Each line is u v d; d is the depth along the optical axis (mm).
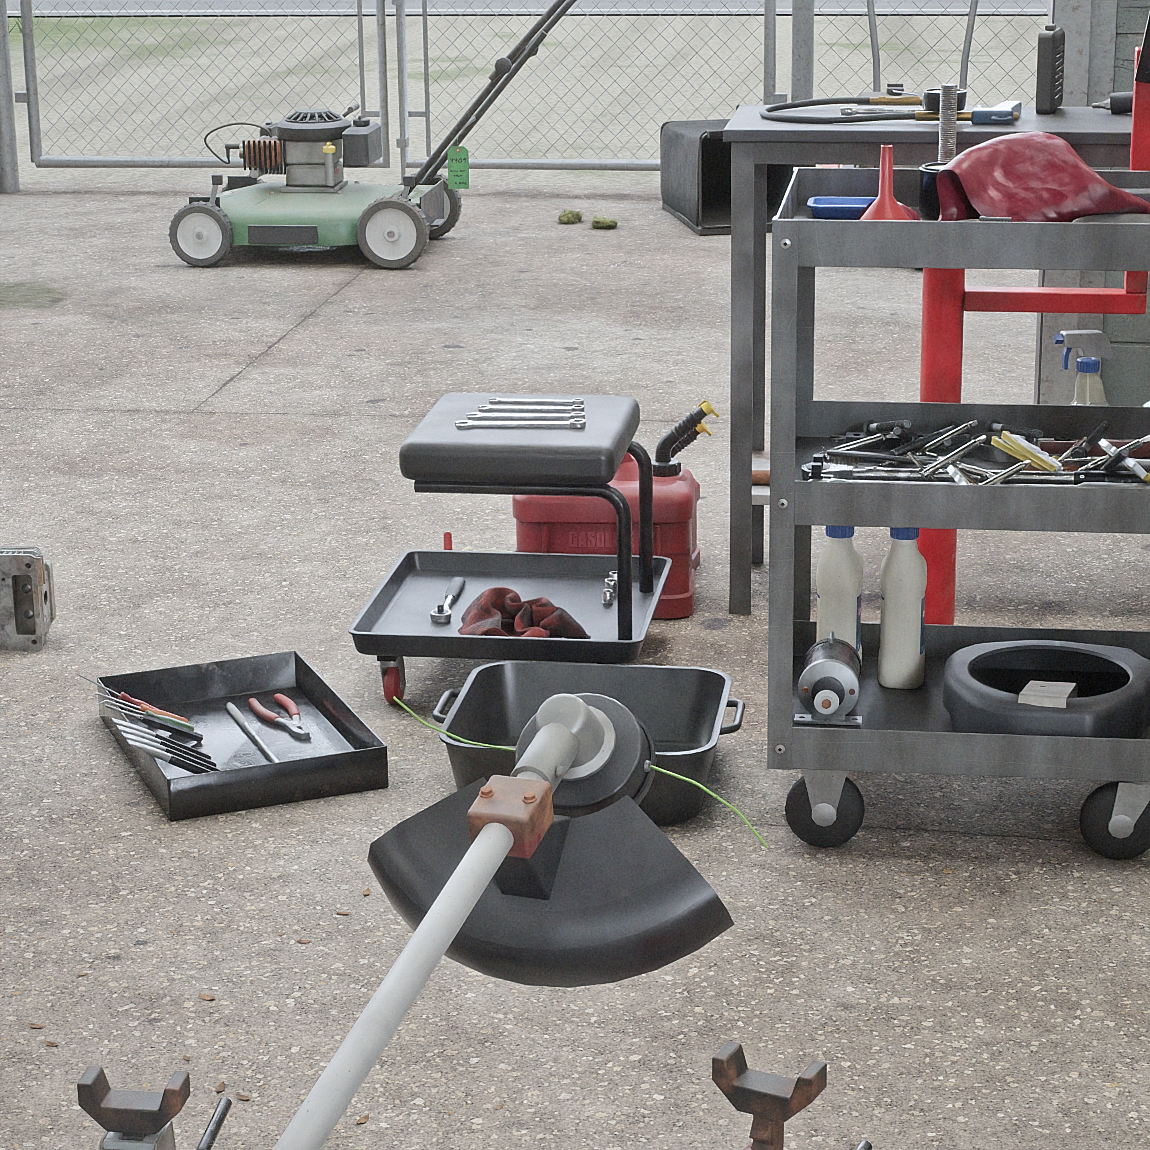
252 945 3002
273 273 7186
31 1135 2581
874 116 3985
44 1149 2554
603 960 1936
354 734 3590
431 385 5810
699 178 7639
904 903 3092
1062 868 3185
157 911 3096
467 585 4019
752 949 2975
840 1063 2707
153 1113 2039
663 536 4116
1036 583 4319
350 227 7222
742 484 4115
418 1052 2742
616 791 2013
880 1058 2716
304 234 7215
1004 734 3140
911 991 2866
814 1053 2729
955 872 3178
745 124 3996
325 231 7215
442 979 2910
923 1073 2683
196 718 3729
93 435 5399
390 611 3897
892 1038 2759
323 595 4305
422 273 7156
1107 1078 2667
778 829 3316
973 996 2852
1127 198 3076
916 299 6708
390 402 5654
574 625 3739
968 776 3484
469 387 5785
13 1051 2754
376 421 5485
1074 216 3076
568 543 4130
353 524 4719
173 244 7277
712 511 4772
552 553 4065
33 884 3177
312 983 2904
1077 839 3272
